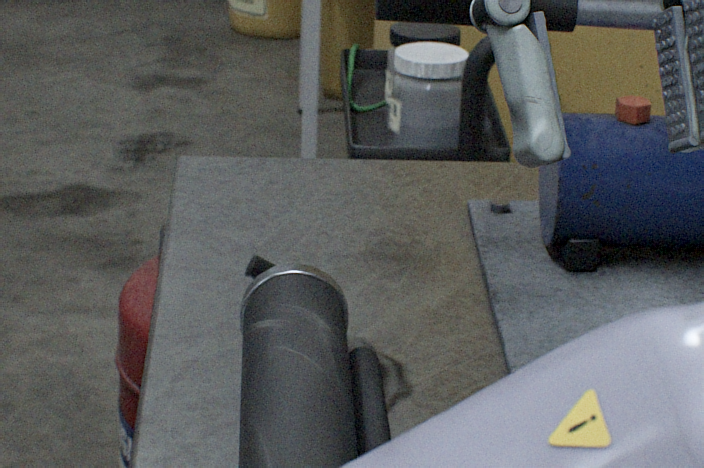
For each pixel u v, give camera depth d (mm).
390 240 1201
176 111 4349
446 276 1149
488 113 1878
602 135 1125
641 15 1108
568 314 1083
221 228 1210
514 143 597
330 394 876
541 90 585
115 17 5100
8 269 3446
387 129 1834
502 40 588
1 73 4586
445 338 1065
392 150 1707
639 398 300
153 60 4728
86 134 4175
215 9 5210
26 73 4592
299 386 873
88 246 3564
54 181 3888
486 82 1670
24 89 4470
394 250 1186
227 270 1146
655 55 2216
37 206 3750
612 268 1150
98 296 3347
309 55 3805
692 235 1135
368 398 950
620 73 2223
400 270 1156
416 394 998
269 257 1168
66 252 3532
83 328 3218
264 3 4900
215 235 1198
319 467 803
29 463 2765
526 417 313
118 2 5249
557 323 1070
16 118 4264
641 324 312
